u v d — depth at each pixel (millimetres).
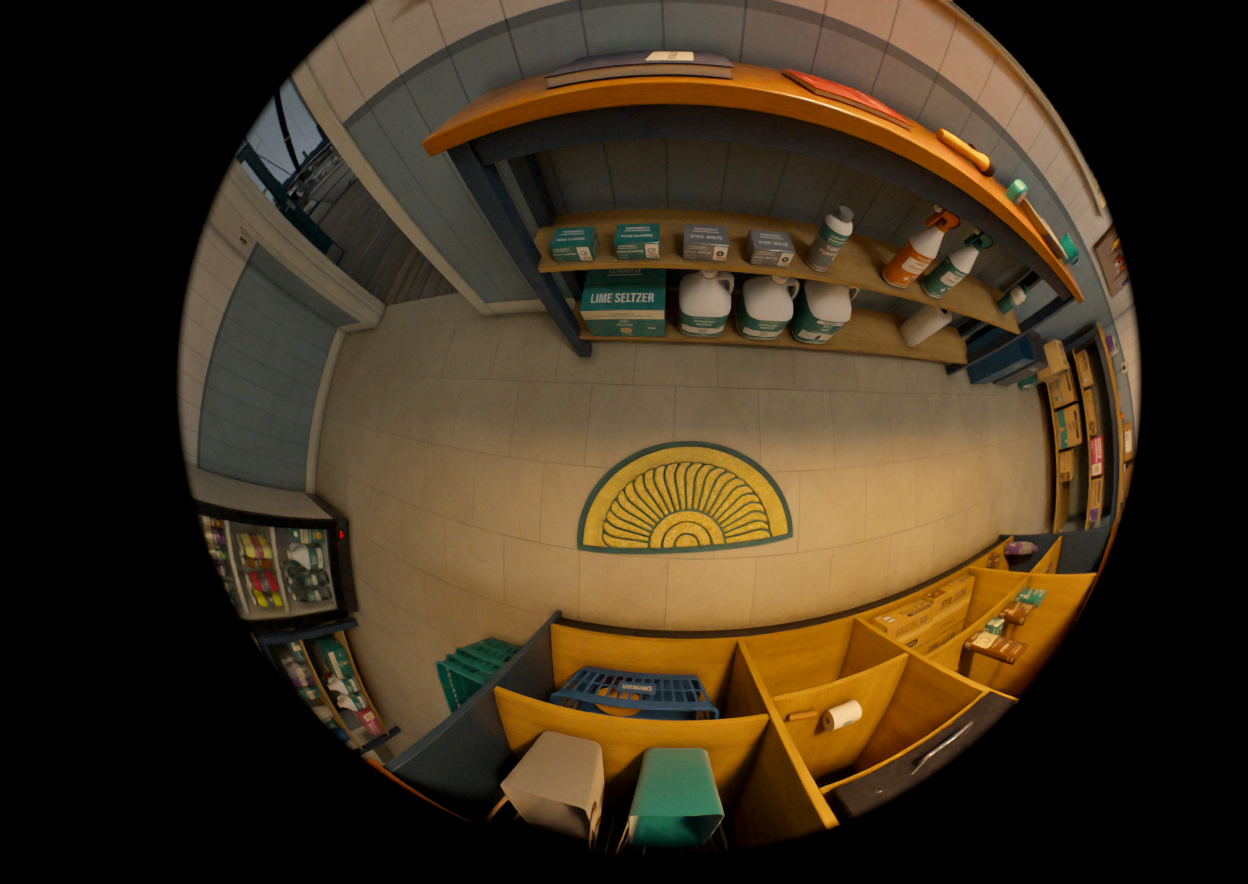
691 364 1056
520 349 1104
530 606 780
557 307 743
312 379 954
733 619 755
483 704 249
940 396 966
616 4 167
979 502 768
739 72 232
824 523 848
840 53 194
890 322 917
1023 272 435
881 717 225
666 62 196
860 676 319
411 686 513
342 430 1010
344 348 1197
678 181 573
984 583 445
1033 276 382
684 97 225
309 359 921
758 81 214
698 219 617
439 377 1082
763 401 1002
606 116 271
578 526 878
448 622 723
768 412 988
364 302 1076
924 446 901
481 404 1034
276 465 577
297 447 785
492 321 1157
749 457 935
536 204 562
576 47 248
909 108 236
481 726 199
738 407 999
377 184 404
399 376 1097
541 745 207
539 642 571
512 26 171
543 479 938
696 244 527
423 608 732
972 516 753
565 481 935
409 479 933
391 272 1370
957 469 846
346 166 2412
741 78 216
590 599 796
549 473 945
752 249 533
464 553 840
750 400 1005
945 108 180
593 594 803
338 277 839
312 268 643
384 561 791
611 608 785
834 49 191
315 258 641
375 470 941
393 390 1074
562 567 836
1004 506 719
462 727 157
